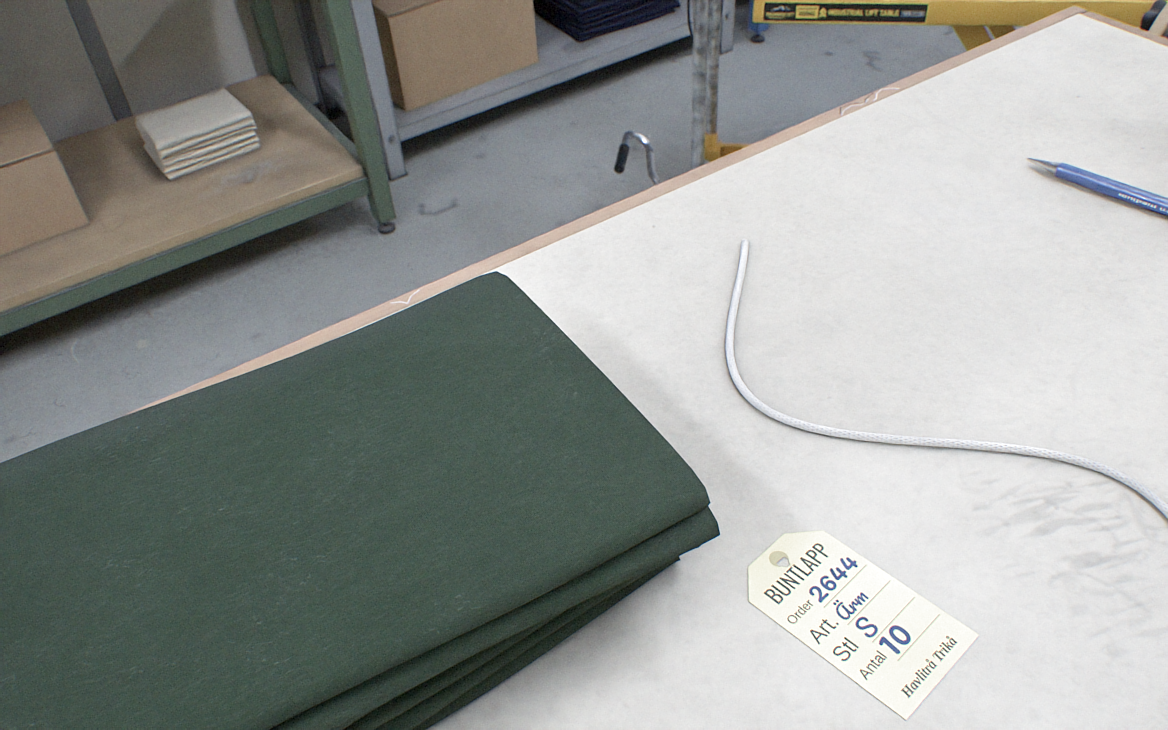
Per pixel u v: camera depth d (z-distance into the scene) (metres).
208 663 0.327
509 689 0.392
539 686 0.393
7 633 0.339
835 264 0.573
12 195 1.838
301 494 0.378
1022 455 0.463
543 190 2.247
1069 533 0.430
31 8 2.080
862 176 0.636
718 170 0.653
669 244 0.597
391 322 0.450
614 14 2.510
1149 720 0.368
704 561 0.431
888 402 0.492
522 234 2.129
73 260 1.862
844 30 2.728
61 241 1.910
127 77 2.260
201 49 2.316
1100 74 0.712
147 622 0.340
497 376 0.416
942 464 0.462
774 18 1.432
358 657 0.326
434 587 0.342
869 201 0.616
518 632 0.348
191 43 2.296
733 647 0.400
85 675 0.326
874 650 0.395
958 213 0.602
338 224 2.198
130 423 0.413
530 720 0.383
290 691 0.319
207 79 2.361
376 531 0.362
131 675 0.325
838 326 0.535
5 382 1.884
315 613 0.338
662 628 0.408
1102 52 0.735
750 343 0.529
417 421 0.401
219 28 2.313
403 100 2.281
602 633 0.408
